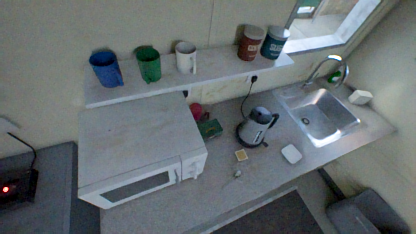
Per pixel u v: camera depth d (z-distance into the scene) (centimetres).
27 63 59.3
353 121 133.1
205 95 110.7
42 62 60.6
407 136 125.8
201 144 72.7
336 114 143.4
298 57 119.0
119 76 56.0
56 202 78.4
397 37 118.6
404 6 113.1
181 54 63.1
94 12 55.3
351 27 121.6
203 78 70.5
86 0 52.3
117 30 61.8
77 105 79.4
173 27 68.9
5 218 73.6
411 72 116.6
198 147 71.8
